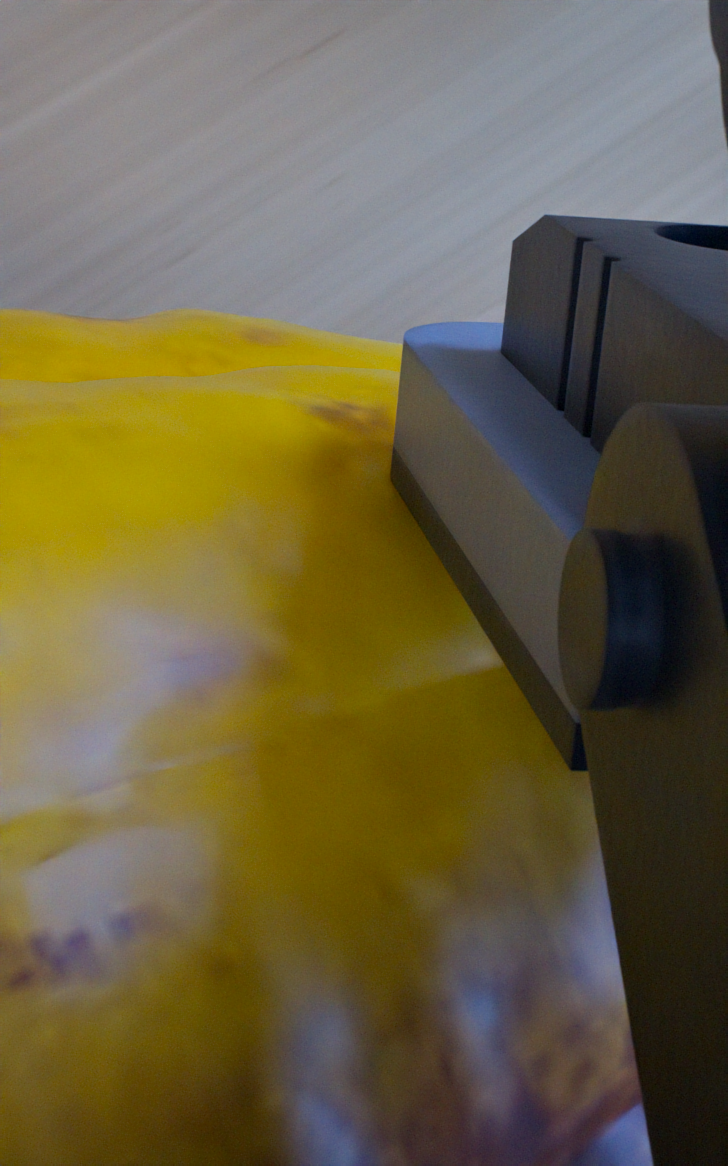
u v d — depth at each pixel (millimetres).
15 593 91
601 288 85
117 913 84
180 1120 82
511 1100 90
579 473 81
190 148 162
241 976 84
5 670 89
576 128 174
